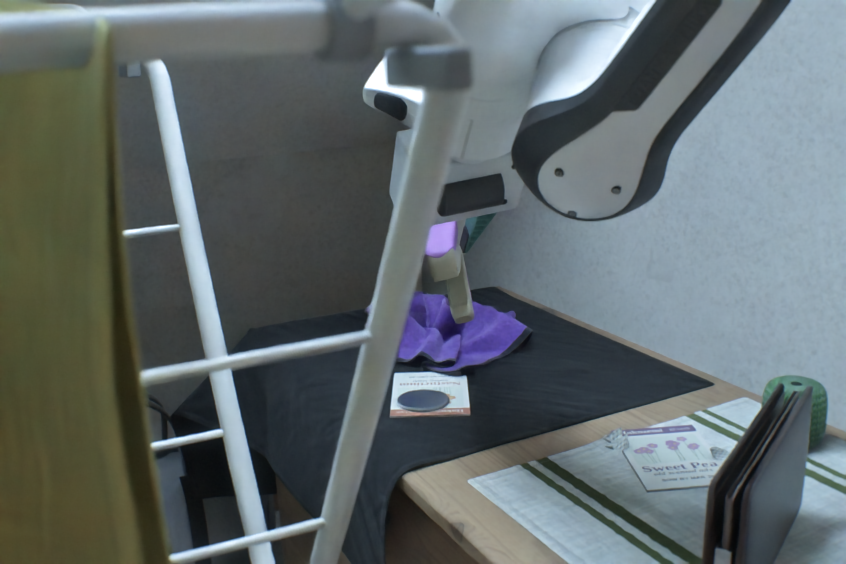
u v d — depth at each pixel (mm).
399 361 1096
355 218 1728
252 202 1635
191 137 1508
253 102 1478
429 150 327
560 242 1353
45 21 240
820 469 770
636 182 555
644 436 858
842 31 848
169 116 687
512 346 1112
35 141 268
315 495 996
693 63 489
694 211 1081
